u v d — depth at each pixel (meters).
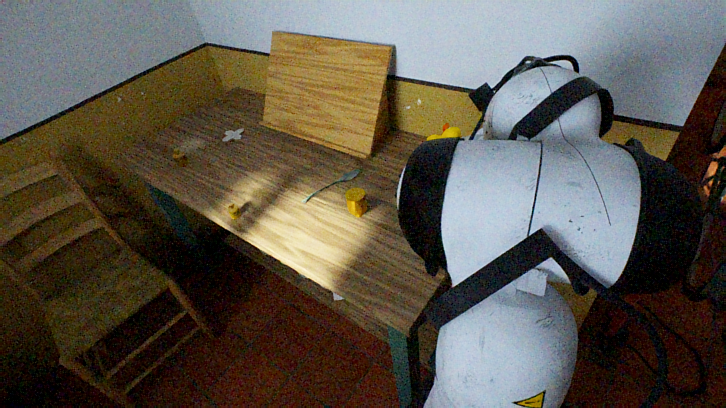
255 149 1.371
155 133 1.692
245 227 1.075
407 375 1.042
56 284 1.573
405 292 0.843
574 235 0.260
